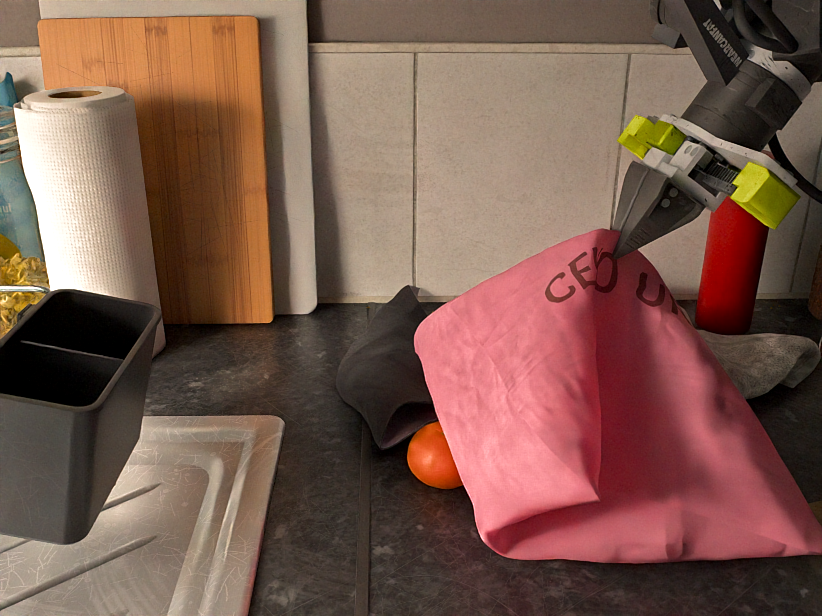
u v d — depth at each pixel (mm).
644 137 559
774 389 679
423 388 641
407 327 757
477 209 808
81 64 709
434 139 776
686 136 508
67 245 653
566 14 738
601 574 478
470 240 821
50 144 618
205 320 787
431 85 755
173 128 729
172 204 751
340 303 840
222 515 531
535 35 745
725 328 769
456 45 739
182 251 765
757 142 481
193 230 759
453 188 798
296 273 797
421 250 824
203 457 596
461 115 767
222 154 738
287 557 491
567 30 744
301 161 761
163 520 535
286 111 745
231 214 755
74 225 645
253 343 755
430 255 827
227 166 741
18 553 503
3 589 474
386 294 844
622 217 520
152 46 706
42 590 474
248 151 738
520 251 828
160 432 613
